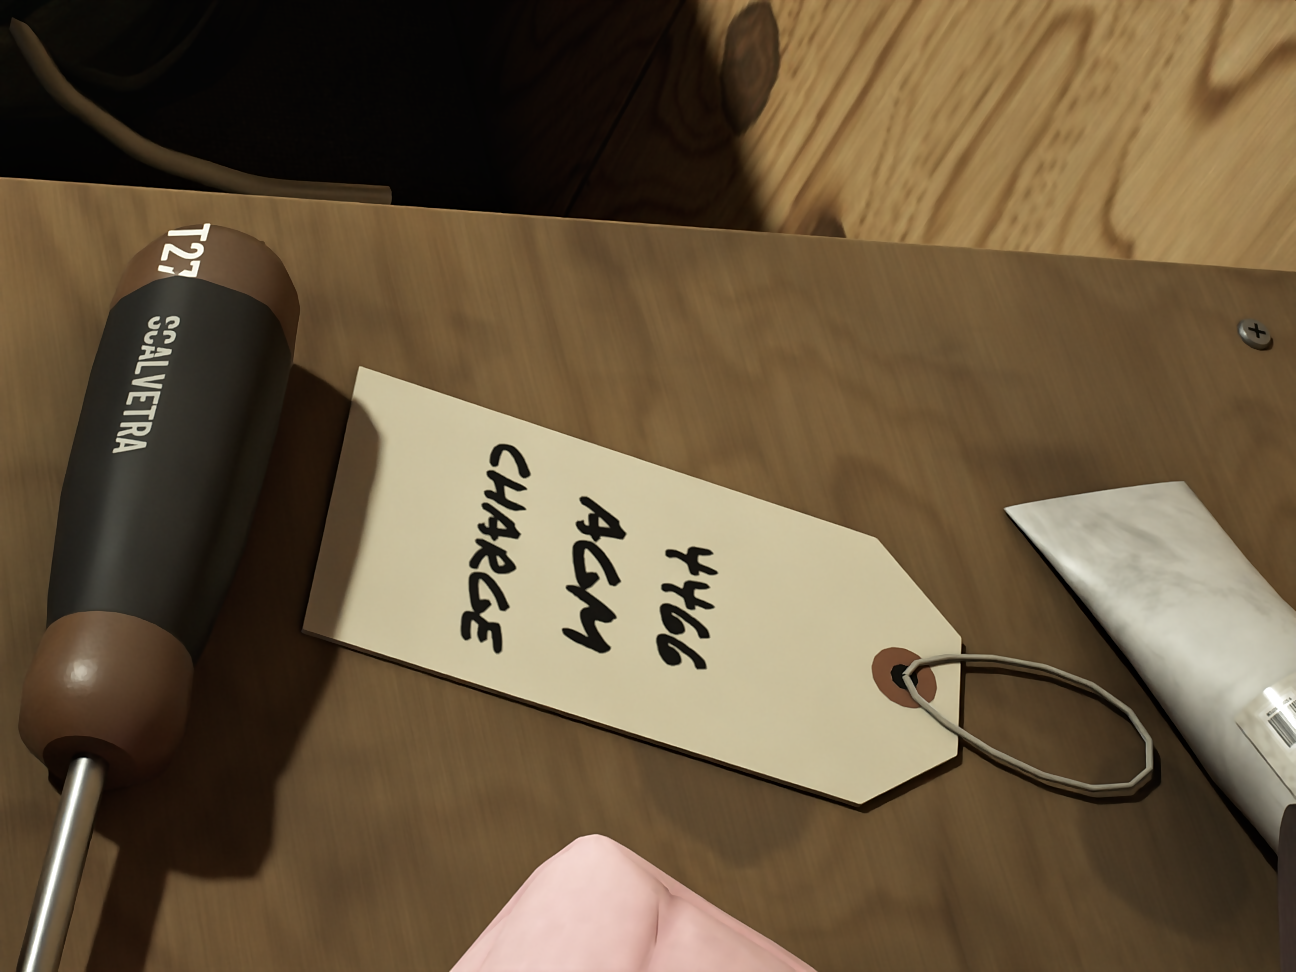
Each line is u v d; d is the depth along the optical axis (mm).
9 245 546
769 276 612
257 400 510
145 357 505
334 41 1125
